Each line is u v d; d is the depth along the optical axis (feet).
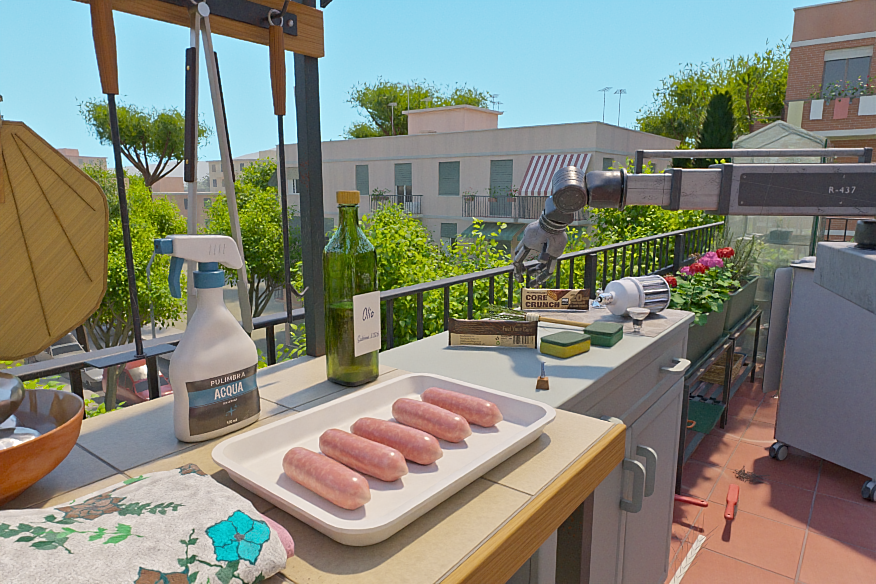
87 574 1.078
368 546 1.546
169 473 1.490
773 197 3.436
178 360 2.112
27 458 1.638
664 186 3.568
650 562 5.005
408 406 2.263
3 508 1.729
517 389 3.135
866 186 3.352
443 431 2.128
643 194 3.594
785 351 8.115
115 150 2.141
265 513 1.704
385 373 3.005
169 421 2.376
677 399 5.124
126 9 2.221
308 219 3.139
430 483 1.857
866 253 3.278
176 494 1.381
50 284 2.040
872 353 7.116
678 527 6.686
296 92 3.049
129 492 1.391
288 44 2.825
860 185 3.356
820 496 7.360
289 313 2.889
